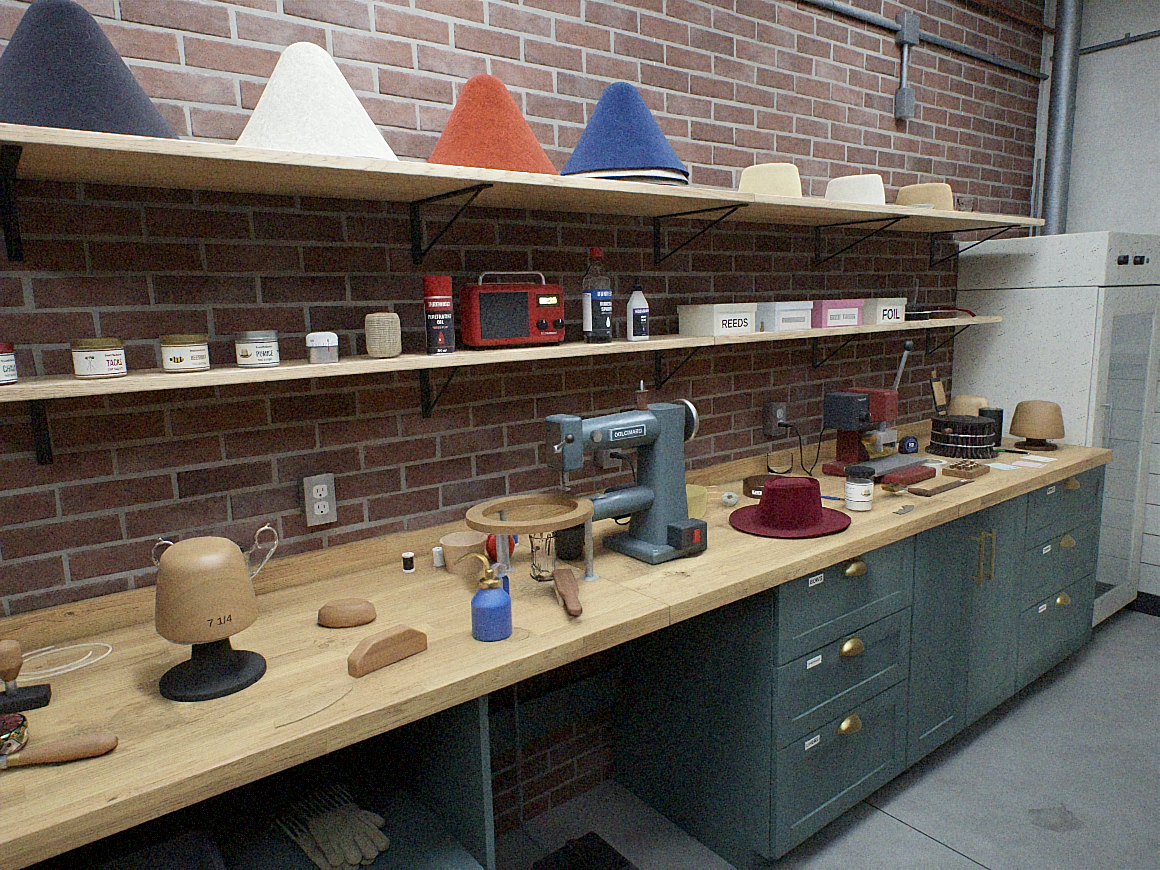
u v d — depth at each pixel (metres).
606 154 1.886
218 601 1.271
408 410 1.946
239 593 1.302
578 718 2.332
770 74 2.600
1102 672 3.153
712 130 2.467
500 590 1.493
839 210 2.332
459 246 1.980
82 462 1.534
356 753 1.870
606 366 2.319
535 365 2.163
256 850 1.546
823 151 2.815
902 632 2.273
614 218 2.270
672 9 2.311
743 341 2.318
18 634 1.489
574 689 2.309
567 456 1.751
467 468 2.067
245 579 1.327
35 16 1.227
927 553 2.309
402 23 1.822
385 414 1.910
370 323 1.662
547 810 2.376
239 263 1.666
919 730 2.405
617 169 1.873
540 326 1.917
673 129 2.370
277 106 1.436
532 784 2.327
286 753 1.163
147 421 1.594
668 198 1.938
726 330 2.319
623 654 2.408
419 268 1.918
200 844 1.382
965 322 3.106
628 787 2.473
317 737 1.190
